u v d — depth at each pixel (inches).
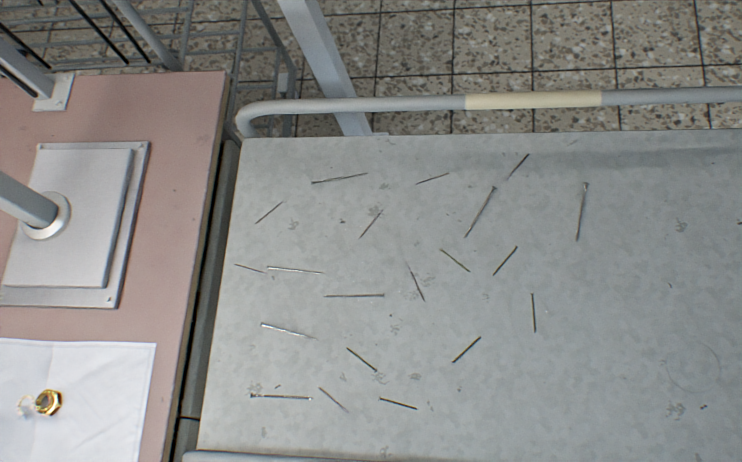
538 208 46.03
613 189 45.64
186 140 51.42
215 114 51.86
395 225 47.30
